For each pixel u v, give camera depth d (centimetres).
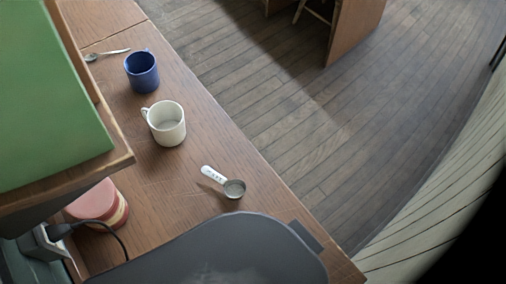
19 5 21.4
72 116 29.1
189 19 238.4
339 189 129.0
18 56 23.3
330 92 173.2
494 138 52.8
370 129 148.7
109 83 92.4
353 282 39.9
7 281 28.1
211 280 27.3
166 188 66.9
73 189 32.9
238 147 71.9
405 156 129.6
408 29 192.7
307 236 29.5
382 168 129.6
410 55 176.7
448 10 195.1
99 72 95.9
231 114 176.3
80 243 58.2
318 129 157.7
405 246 53.1
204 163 70.3
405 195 113.3
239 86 189.5
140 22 109.5
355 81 174.3
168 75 91.6
